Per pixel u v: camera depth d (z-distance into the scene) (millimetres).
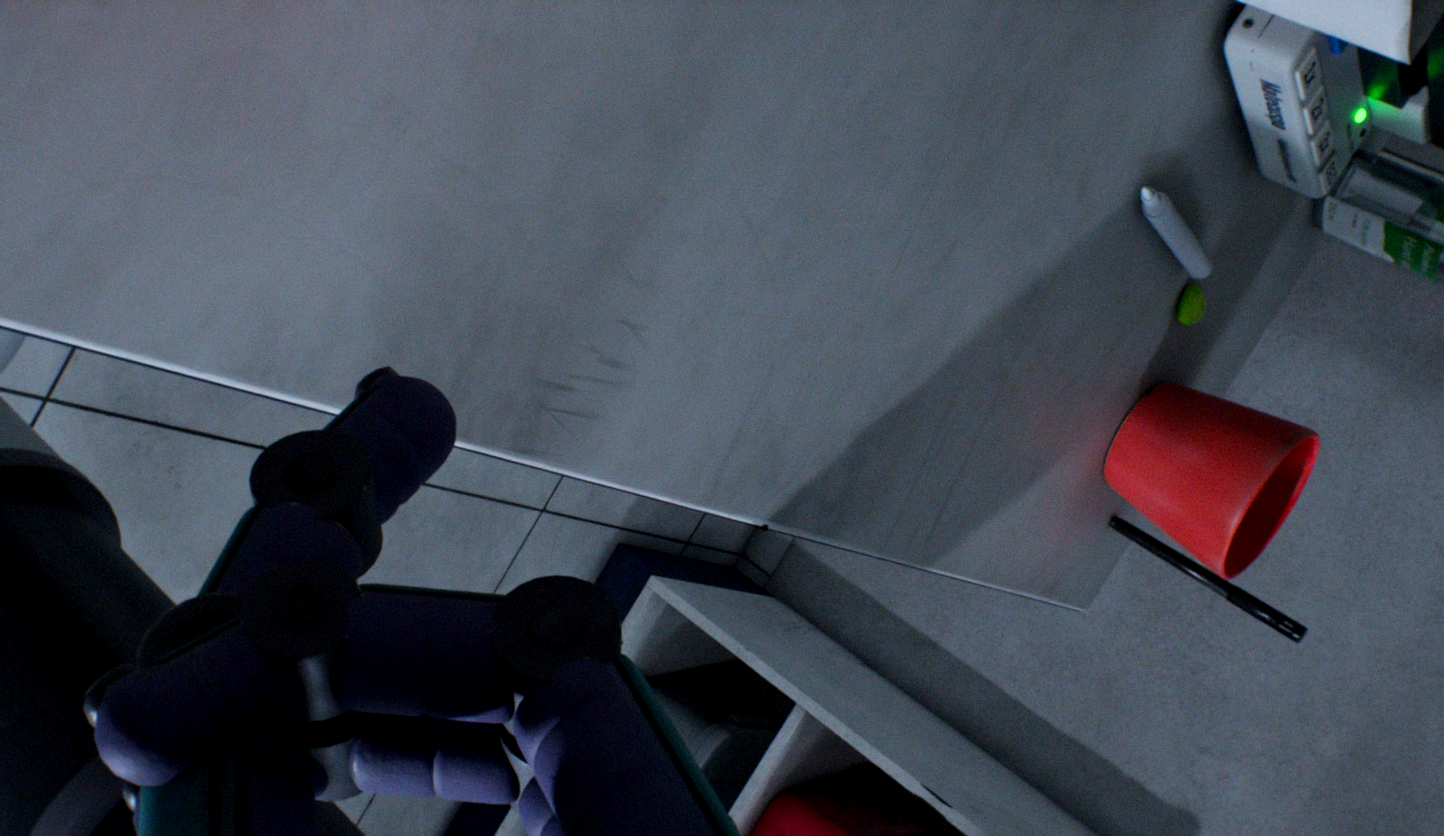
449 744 142
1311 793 2121
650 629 2289
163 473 1601
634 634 2261
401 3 382
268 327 403
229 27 350
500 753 142
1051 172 698
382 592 135
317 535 148
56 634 647
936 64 580
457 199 431
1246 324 1030
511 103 427
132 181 352
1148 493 930
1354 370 2203
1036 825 2102
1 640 646
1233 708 2194
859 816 2202
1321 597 2165
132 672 130
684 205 509
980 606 2412
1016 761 2335
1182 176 815
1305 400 2229
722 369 577
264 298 398
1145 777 2236
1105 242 784
